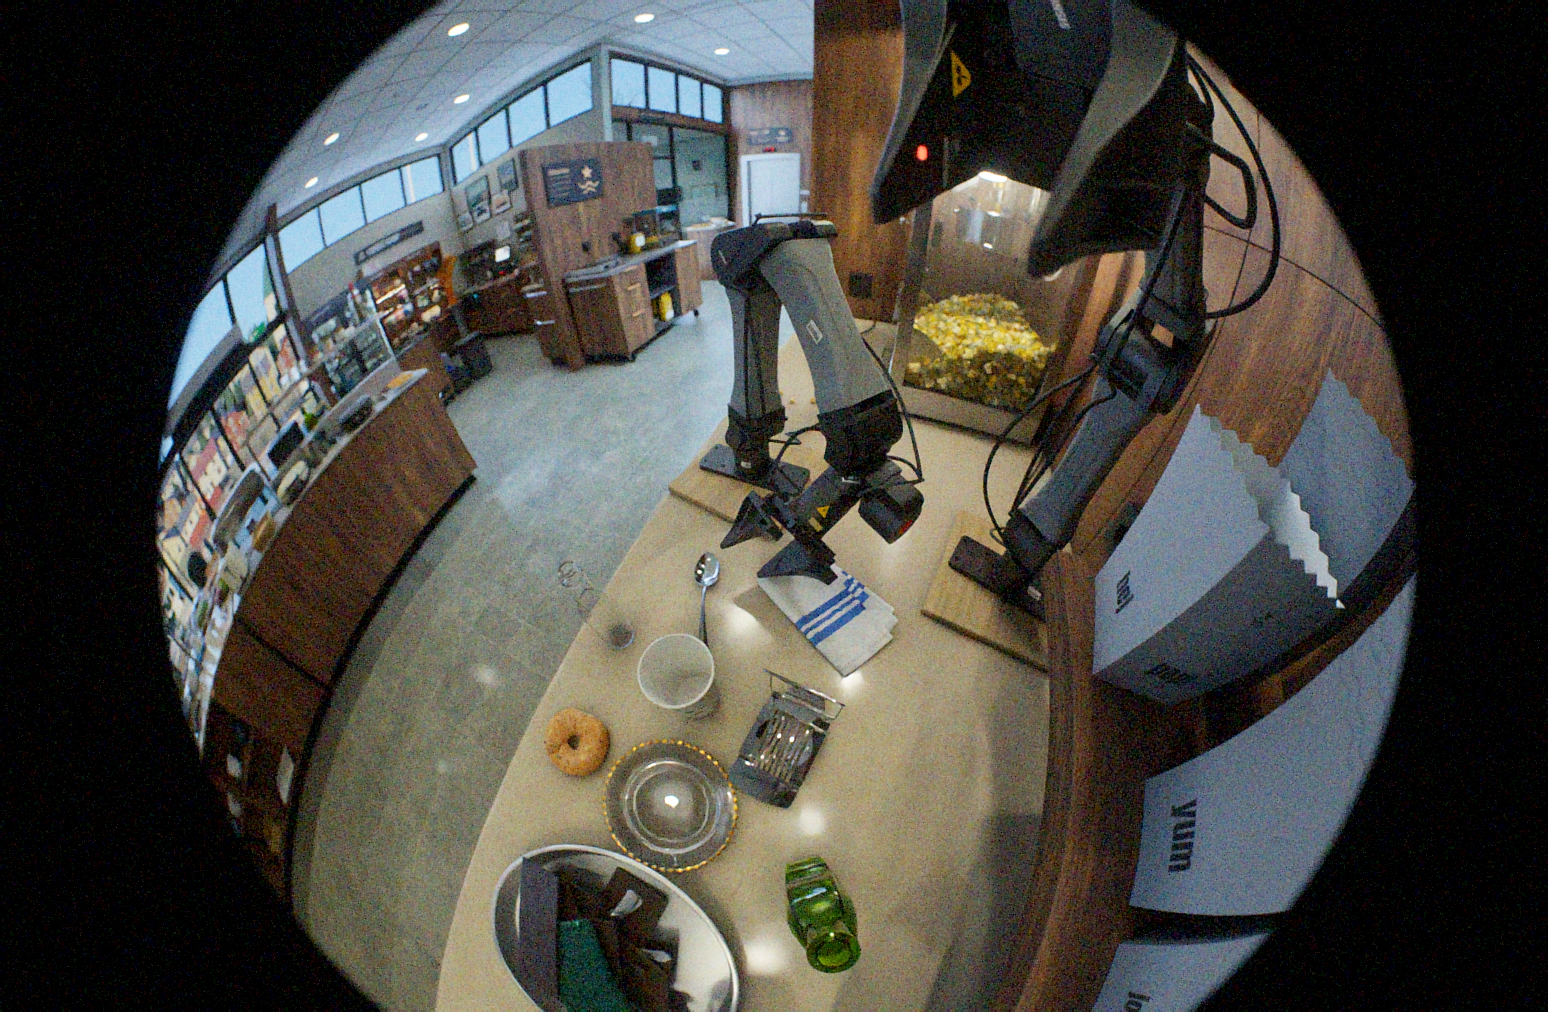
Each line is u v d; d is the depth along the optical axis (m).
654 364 3.025
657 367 2.980
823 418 0.390
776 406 0.542
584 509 1.889
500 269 3.671
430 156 1.874
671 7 0.912
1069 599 0.174
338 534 1.038
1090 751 0.119
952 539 0.576
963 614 0.489
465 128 1.814
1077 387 0.289
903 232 0.982
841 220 1.009
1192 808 0.062
